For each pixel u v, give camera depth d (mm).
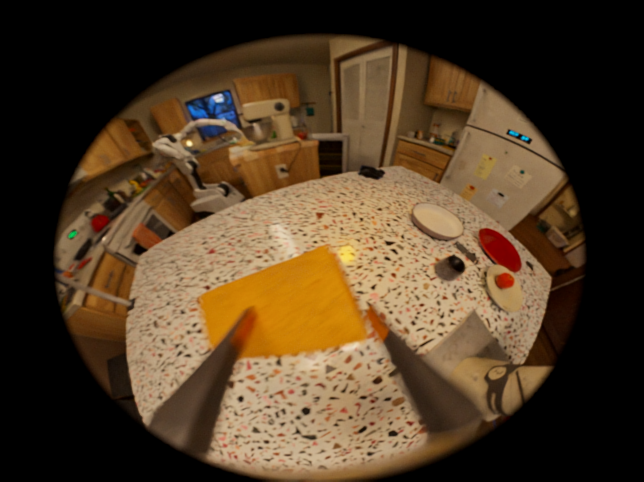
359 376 251
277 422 184
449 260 371
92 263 300
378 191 656
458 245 435
